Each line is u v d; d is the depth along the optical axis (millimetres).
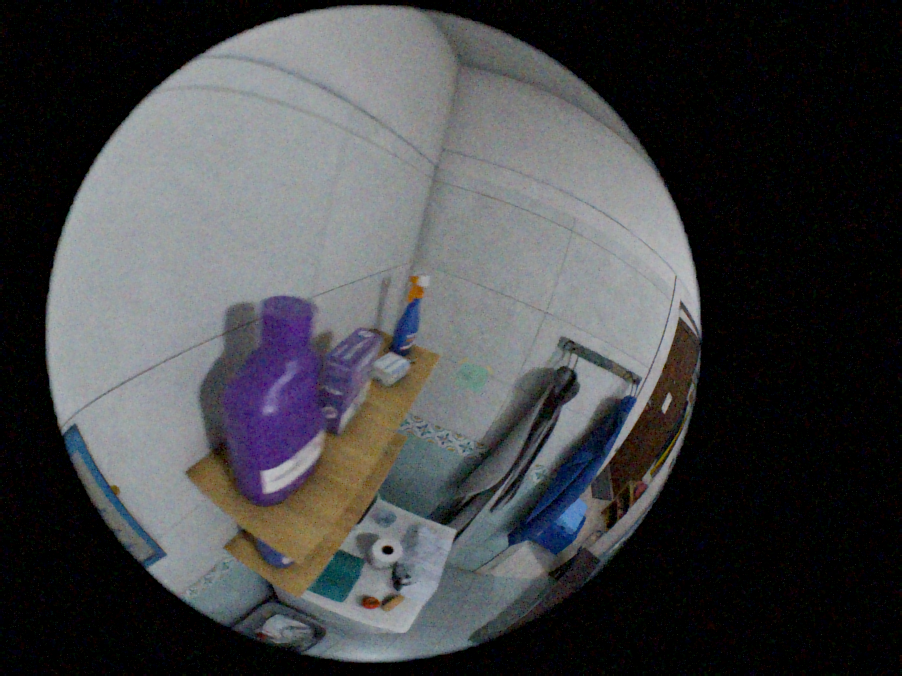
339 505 380
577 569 927
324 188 431
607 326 809
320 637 732
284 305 291
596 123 540
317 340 616
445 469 1277
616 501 1746
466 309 1025
